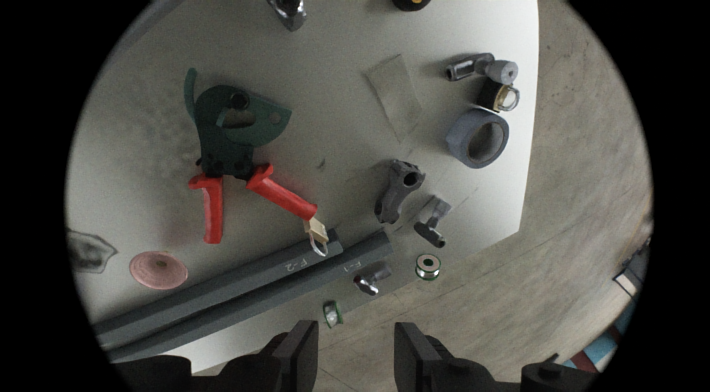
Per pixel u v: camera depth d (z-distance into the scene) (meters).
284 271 0.521
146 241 0.433
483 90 0.446
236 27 0.299
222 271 0.526
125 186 0.367
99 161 0.332
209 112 0.327
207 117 0.330
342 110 0.405
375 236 0.588
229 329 0.648
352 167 0.471
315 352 0.088
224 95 0.322
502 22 0.386
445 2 0.348
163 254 0.400
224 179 0.414
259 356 0.053
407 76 0.398
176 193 0.402
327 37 0.338
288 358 0.059
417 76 0.406
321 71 0.362
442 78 0.419
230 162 0.372
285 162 0.428
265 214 0.476
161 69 0.298
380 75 0.386
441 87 0.428
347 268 0.573
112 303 0.488
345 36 0.343
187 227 0.443
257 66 0.334
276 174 0.436
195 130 0.357
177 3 0.249
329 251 0.525
